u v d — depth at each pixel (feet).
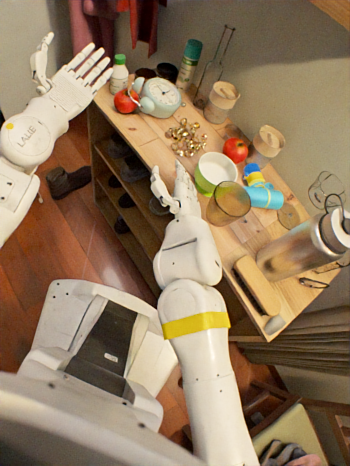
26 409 0.361
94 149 3.112
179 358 1.167
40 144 1.048
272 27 1.275
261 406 3.774
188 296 1.157
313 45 1.127
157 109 2.004
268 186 1.917
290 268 1.480
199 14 1.686
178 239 1.355
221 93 1.880
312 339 2.238
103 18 2.519
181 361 1.157
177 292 1.200
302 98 1.446
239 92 1.922
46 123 1.062
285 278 1.648
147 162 2.013
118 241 4.435
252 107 1.903
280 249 1.511
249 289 1.678
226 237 1.866
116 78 2.016
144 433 0.492
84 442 0.382
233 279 1.789
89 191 4.665
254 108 1.892
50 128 1.077
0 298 4.101
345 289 1.913
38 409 0.372
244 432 0.954
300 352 2.541
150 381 2.713
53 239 4.400
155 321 3.048
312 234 1.209
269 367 3.892
